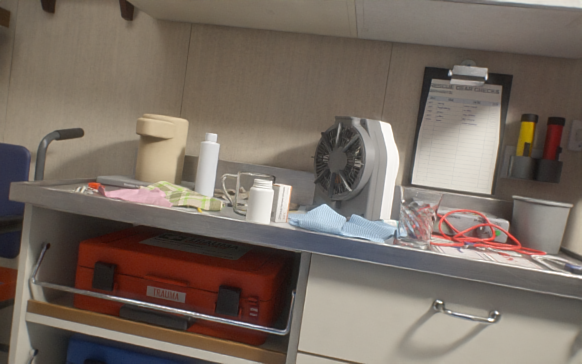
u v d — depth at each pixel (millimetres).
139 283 1007
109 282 1003
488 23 1014
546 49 1146
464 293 806
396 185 1265
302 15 1143
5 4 1473
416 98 1271
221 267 982
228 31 1354
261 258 1112
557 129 1159
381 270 828
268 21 1238
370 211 1073
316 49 1313
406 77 1274
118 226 1324
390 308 828
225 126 1365
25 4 1461
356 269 836
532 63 1219
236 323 906
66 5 1437
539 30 1014
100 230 1234
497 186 1244
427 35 1166
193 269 985
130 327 951
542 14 917
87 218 1166
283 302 1184
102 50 1422
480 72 1211
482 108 1229
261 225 834
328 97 1311
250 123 1352
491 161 1229
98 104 1430
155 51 1393
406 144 1280
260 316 966
